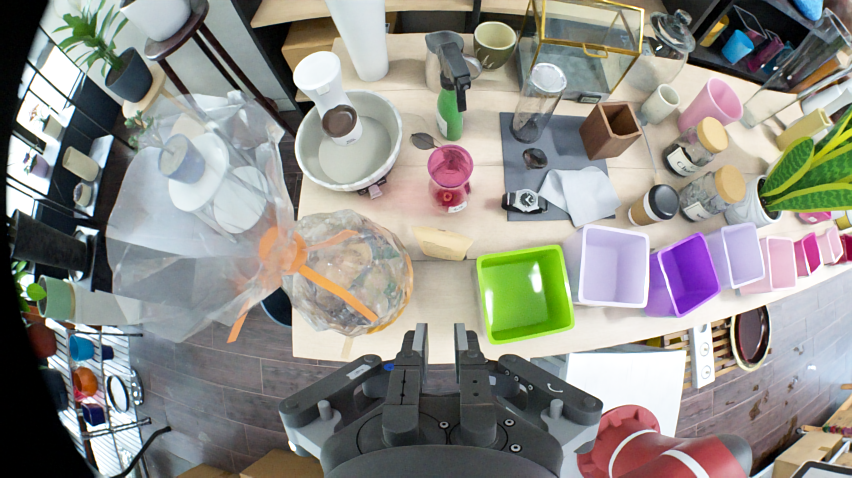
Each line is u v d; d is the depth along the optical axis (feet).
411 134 1.993
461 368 0.448
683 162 1.979
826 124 1.865
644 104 2.249
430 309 1.690
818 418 3.755
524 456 0.272
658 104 2.087
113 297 2.534
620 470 1.377
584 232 1.551
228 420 2.978
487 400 0.350
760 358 2.463
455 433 0.305
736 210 1.980
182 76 3.266
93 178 2.914
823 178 1.266
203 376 3.115
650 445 1.367
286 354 3.501
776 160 2.145
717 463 0.764
